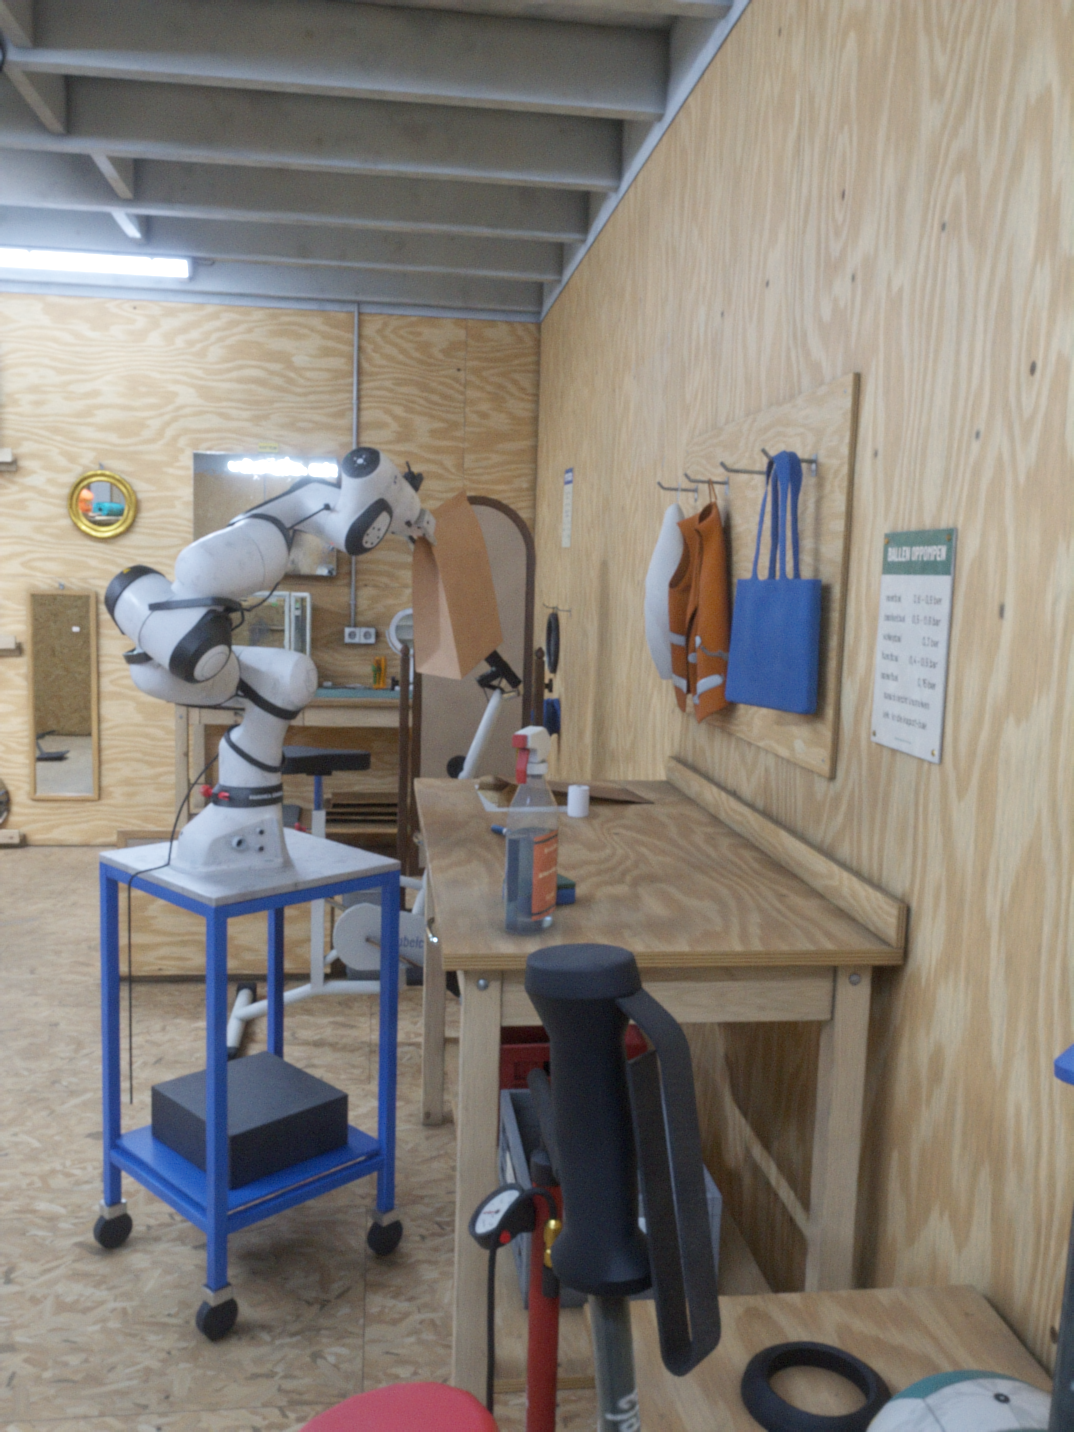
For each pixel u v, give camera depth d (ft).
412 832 13.211
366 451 6.692
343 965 12.965
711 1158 8.274
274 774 7.096
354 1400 0.835
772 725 7.011
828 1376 4.002
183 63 9.495
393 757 18.427
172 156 11.442
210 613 5.913
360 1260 7.446
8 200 13.017
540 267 15.676
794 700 6.230
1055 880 4.138
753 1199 7.352
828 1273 5.522
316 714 16.362
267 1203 6.825
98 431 17.310
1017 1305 4.340
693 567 8.143
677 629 8.269
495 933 5.300
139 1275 7.219
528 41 9.804
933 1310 4.384
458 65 9.758
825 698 6.186
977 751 4.690
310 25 9.580
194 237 15.095
